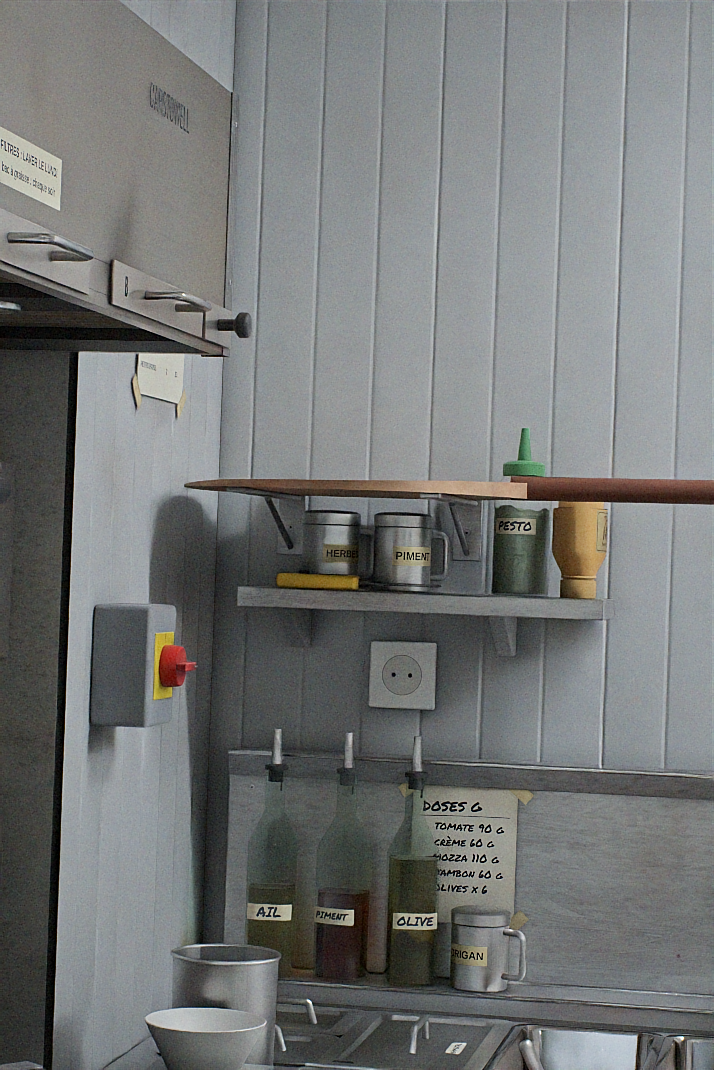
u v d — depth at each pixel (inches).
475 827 115.35
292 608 114.30
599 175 116.81
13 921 97.14
